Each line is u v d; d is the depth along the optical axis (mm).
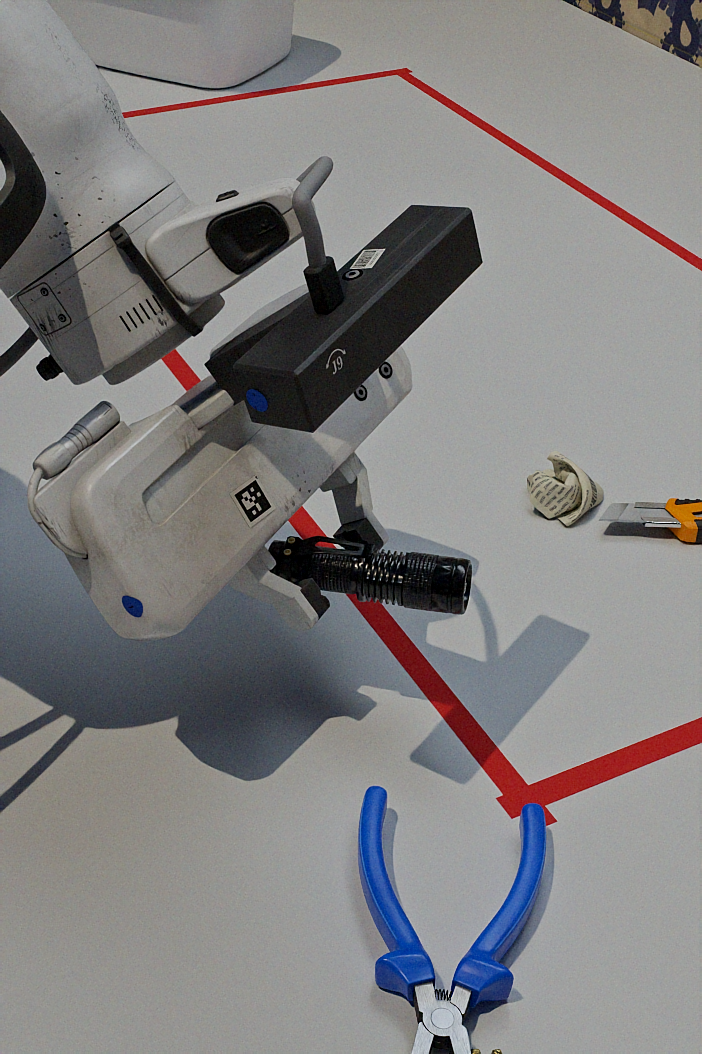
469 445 868
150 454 571
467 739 664
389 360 665
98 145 555
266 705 678
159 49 1344
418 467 847
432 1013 527
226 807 625
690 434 887
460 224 541
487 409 903
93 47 1378
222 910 580
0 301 998
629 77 1426
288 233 567
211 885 590
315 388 484
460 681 697
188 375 924
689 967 566
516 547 786
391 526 798
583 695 691
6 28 535
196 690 685
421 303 529
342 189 1176
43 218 544
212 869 597
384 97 1356
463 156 1243
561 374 942
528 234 1117
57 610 729
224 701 679
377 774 644
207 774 641
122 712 671
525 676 701
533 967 563
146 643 711
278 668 700
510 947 570
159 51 1345
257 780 639
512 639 723
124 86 1356
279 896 587
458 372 940
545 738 667
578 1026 542
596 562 778
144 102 1323
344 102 1341
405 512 809
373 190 1177
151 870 596
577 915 584
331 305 502
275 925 575
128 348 565
